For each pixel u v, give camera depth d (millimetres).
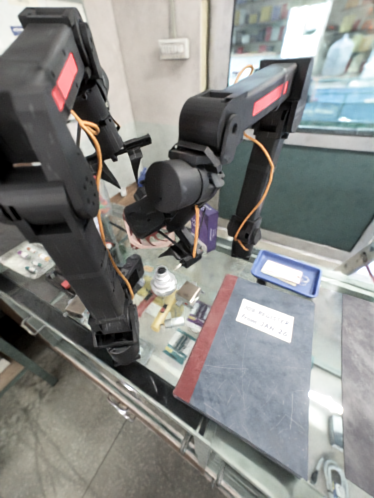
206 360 426
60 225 246
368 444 351
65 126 194
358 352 443
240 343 446
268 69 366
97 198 256
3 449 1082
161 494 944
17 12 1116
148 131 1933
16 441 1097
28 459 1049
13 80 188
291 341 445
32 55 220
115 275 353
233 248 641
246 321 480
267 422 356
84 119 378
